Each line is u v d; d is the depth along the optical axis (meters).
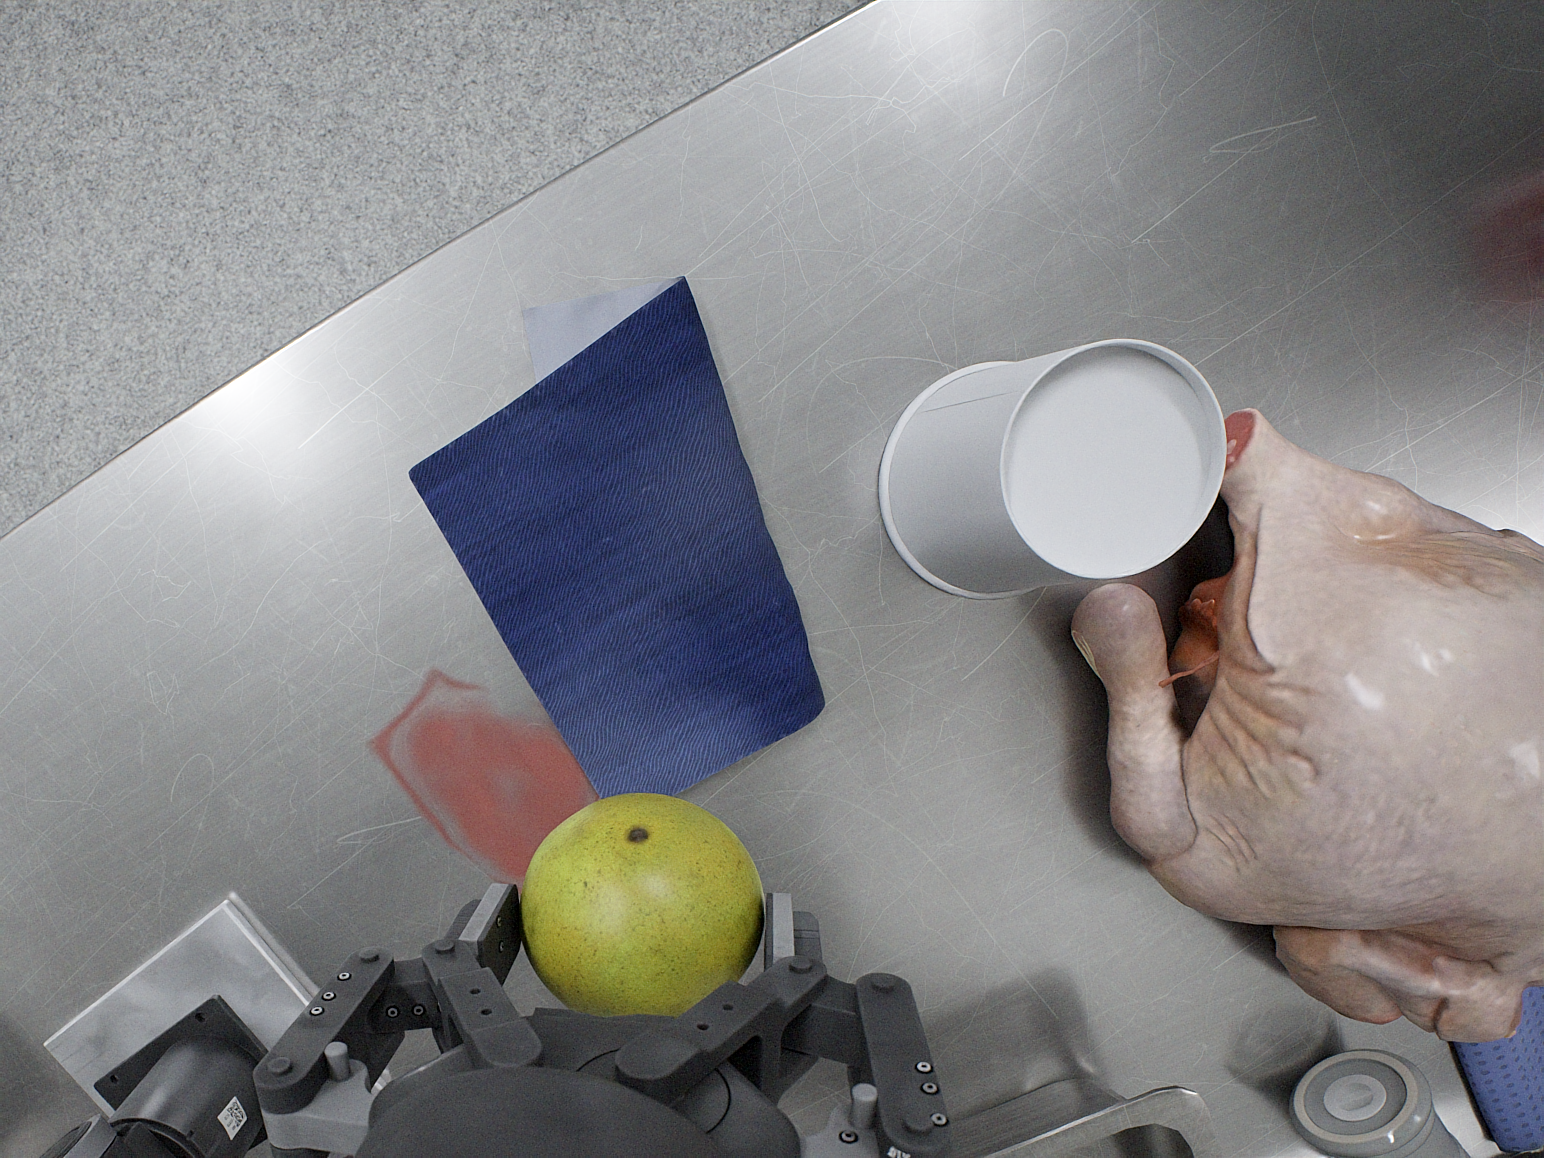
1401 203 0.317
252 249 1.166
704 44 1.033
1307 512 0.314
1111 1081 0.440
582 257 0.364
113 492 0.415
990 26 0.319
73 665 0.442
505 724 0.426
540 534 0.397
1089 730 0.393
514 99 1.077
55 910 0.483
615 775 0.424
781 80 0.335
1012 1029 0.439
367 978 0.226
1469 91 0.302
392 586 0.413
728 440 0.363
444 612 0.414
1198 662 0.363
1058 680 0.389
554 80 1.065
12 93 1.136
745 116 0.340
